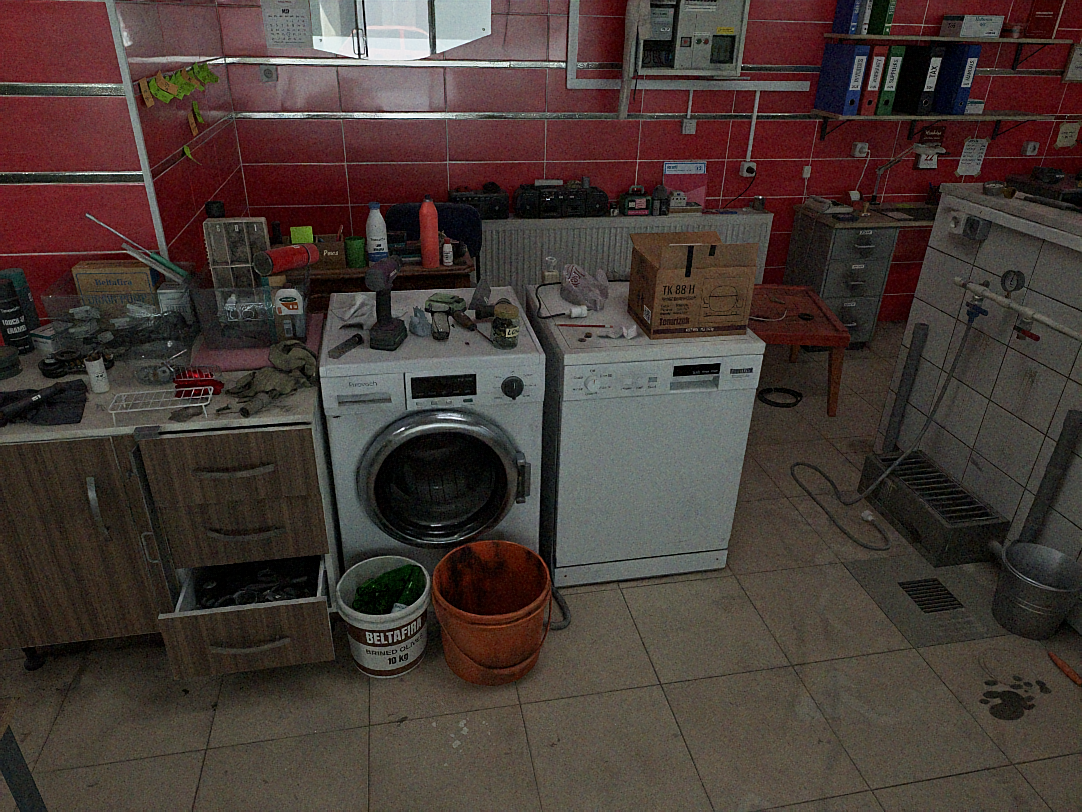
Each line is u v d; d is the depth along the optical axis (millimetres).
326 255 2710
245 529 1951
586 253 3988
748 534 2731
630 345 2105
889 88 3739
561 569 2402
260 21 3339
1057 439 2351
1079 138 4399
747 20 3737
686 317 2131
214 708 1996
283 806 1755
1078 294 2244
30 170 2124
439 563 2122
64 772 1819
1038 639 2289
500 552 2233
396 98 3591
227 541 1957
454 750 1900
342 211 3784
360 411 2004
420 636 2100
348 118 3591
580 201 3852
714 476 2344
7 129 2068
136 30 2164
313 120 3566
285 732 1935
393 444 2025
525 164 3852
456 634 2017
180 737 1914
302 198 3718
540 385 2069
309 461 1875
